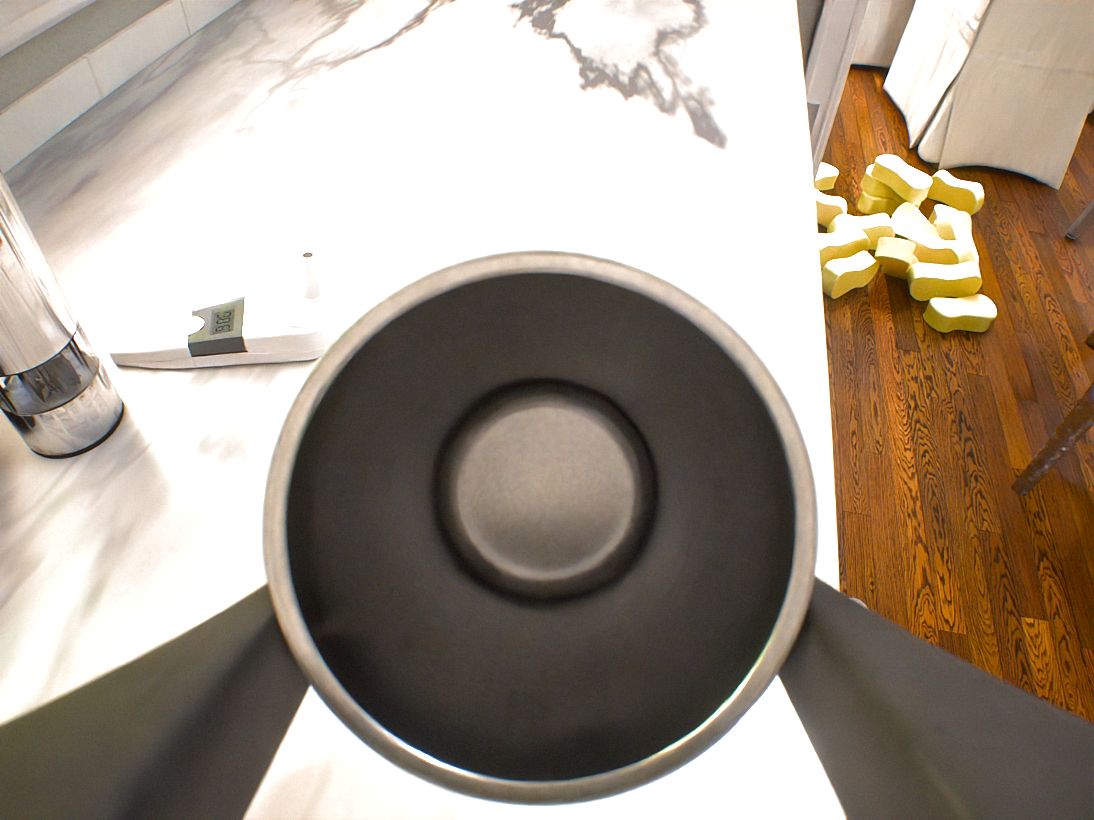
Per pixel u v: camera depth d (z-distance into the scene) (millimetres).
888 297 1968
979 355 1830
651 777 103
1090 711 1214
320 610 110
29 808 62
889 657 91
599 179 573
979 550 1435
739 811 274
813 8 1530
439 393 153
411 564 153
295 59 705
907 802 73
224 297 460
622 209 546
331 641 108
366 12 796
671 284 106
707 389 124
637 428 183
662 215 544
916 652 92
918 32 2553
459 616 155
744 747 291
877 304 1945
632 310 115
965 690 83
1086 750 70
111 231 504
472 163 581
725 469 133
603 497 191
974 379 1769
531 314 127
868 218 2071
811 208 562
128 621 313
